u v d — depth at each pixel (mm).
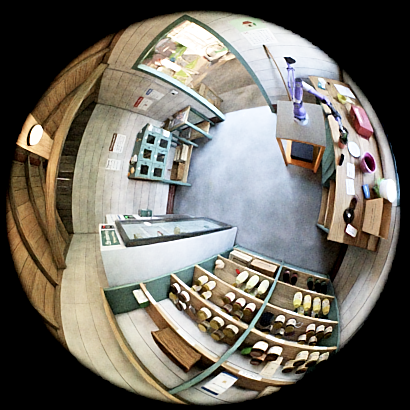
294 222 1358
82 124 1127
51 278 347
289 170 1397
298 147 1090
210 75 2399
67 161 1144
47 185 480
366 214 259
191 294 778
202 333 626
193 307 751
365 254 270
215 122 2272
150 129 1760
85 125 1189
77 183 1422
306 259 1179
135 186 2376
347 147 345
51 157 447
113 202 2074
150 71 816
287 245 1403
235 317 711
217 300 970
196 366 299
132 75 797
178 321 723
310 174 1185
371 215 197
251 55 469
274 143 1515
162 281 907
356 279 270
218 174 2251
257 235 1729
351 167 353
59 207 1165
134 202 2427
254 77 826
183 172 2694
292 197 1384
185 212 2874
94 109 1176
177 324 688
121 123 1752
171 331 450
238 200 1970
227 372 175
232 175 2048
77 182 1418
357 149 267
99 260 1173
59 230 1018
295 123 677
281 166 1476
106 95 1047
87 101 823
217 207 2257
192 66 3186
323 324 261
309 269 1119
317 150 982
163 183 2880
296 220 1339
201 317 621
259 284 1079
